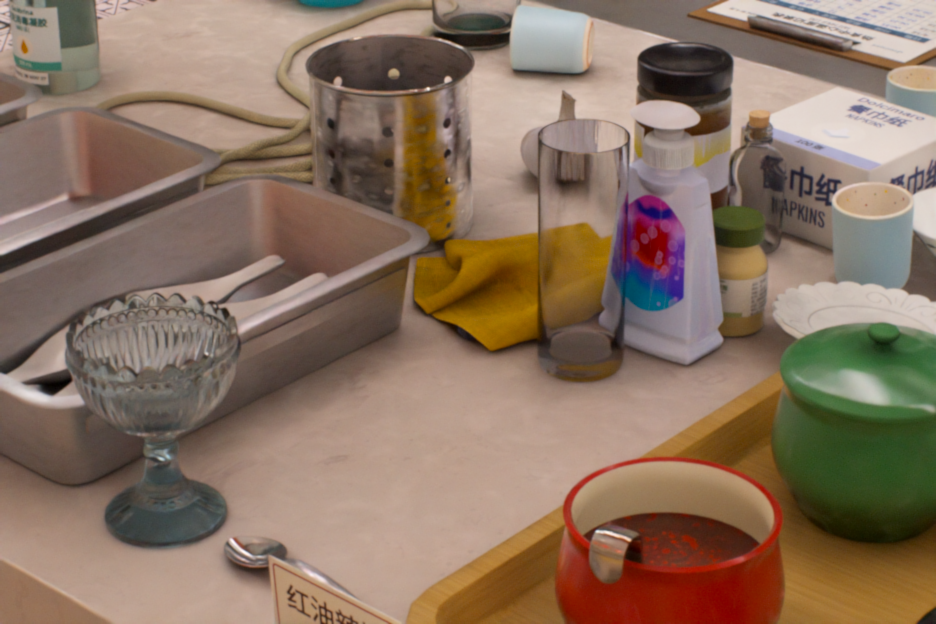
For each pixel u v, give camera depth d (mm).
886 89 1736
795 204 1615
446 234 1607
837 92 1690
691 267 1424
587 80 1914
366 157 1567
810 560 1235
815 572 1224
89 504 1301
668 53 1629
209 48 1992
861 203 1547
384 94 1541
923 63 1945
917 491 1214
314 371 1446
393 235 1494
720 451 1321
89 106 1868
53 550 1257
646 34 2017
